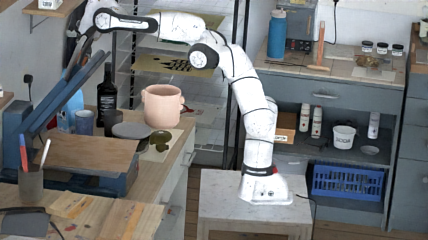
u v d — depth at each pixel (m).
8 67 4.060
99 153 3.993
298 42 5.624
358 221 5.650
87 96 5.280
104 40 5.476
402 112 5.592
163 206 3.729
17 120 3.926
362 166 5.939
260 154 4.252
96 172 3.860
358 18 5.823
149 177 4.138
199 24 4.160
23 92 4.279
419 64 5.215
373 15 5.803
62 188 3.899
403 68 5.534
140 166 4.228
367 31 5.839
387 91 5.320
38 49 4.403
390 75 5.410
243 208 4.251
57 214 3.599
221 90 6.097
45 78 4.551
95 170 3.860
